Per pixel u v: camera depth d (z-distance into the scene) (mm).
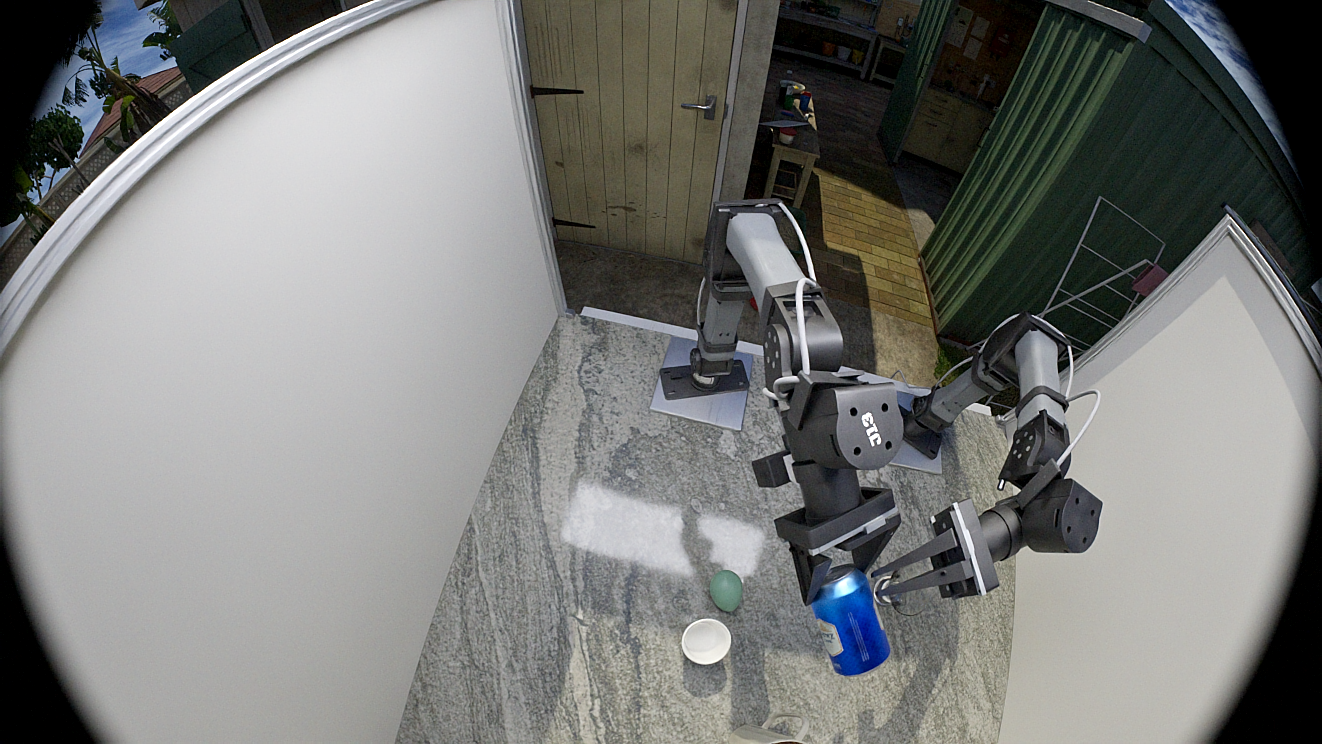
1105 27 589
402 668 516
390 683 477
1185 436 303
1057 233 1296
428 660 574
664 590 680
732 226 481
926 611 633
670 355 930
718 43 1247
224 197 181
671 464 811
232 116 160
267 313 255
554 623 639
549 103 1632
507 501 758
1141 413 413
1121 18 489
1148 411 396
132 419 134
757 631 638
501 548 708
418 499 555
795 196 2467
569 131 1755
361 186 324
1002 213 1511
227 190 182
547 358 934
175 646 142
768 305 383
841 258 2448
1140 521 360
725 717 550
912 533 725
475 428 708
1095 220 1137
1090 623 386
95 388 104
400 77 310
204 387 199
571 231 2343
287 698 260
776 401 380
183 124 119
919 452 810
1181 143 613
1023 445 332
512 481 780
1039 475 280
